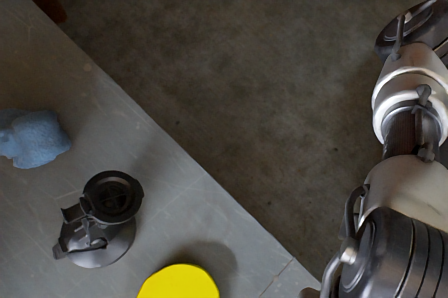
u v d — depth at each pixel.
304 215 1.530
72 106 0.613
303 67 1.718
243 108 1.638
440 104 0.449
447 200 0.345
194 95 1.636
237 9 1.774
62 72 0.628
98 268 0.549
